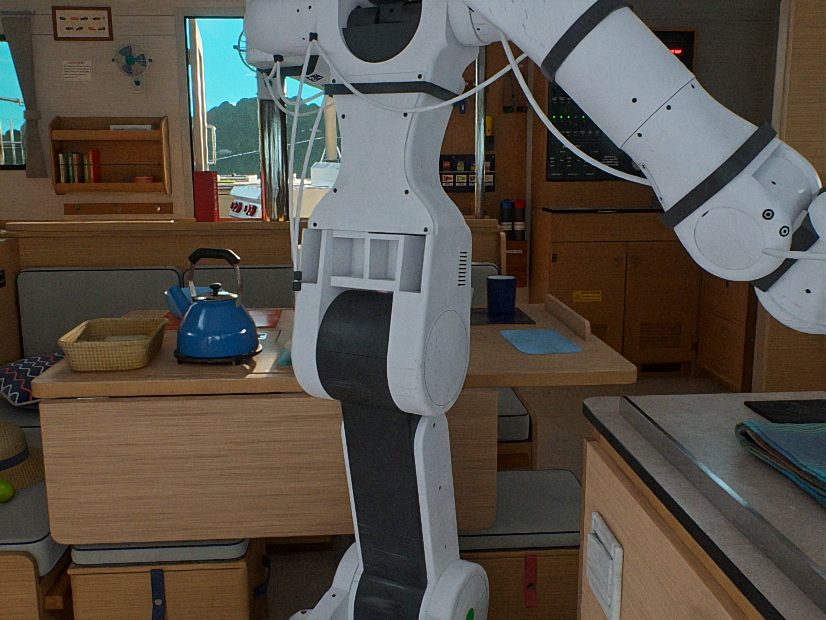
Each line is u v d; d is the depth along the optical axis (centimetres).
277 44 113.7
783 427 76.0
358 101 105.0
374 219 104.7
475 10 67.9
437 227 100.8
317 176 632.2
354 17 107.4
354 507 119.3
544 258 430.0
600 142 430.1
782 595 51.3
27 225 277.0
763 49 455.2
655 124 63.2
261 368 161.1
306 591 222.9
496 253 291.7
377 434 111.1
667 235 419.3
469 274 110.1
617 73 63.3
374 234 104.8
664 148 63.4
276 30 111.9
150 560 161.8
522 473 197.2
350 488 118.3
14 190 439.9
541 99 430.8
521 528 168.3
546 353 172.1
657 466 72.6
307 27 108.9
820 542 58.3
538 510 176.1
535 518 172.5
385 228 103.9
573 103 425.3
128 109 436.5
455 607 115.3
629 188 435.7
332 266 108.3
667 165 63.7
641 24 64.6
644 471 72.2
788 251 59.3
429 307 100.6
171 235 281.1
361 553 120.9
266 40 114.1
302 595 220.9
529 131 454.1
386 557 118.5
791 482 69.0
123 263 282.8
